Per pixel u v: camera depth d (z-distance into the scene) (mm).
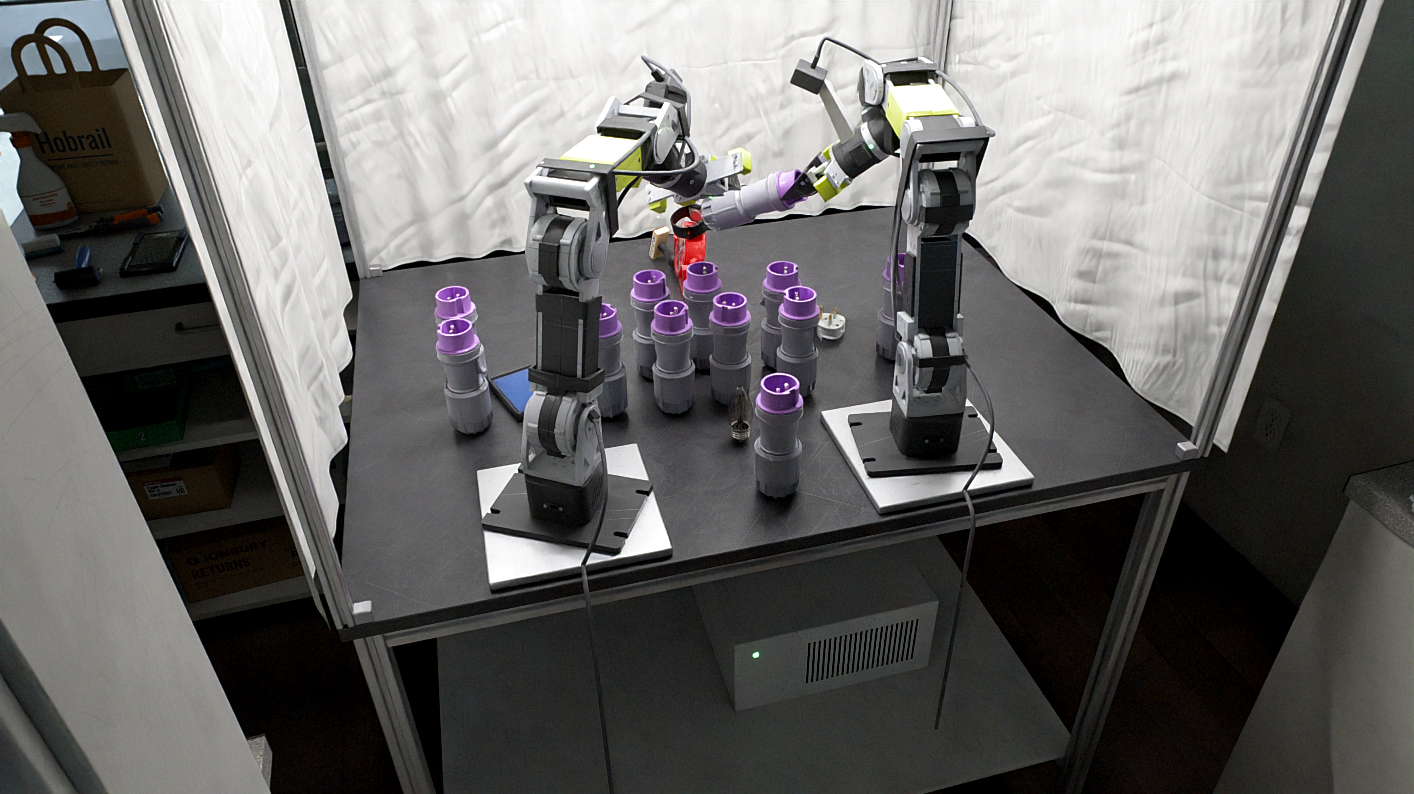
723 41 1729
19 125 1844
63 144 1922
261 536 2186
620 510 1195
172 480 2049
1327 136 1066
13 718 295
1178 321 1325
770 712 1795
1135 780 1924
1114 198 1427
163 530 2064
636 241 1869
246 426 2011
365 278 1759
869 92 1273
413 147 1685
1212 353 1293
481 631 1966
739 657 1713
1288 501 2128
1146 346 1392
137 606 391
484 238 1814
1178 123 1291
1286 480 2123
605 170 1034
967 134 1115
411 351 1550
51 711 308
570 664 1894
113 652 360
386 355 1541
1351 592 1324
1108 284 1488
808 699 1818
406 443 1350
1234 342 1193
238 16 1198
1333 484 2005
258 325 858
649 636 1949
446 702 1824
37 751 305
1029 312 1623
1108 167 1418
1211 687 2105
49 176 1906
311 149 1532
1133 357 1434
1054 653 2188
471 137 1710
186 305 1785
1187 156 1270
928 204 1133
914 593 1787
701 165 1304
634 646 1928
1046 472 1277
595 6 1643
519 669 1885
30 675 299
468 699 1829
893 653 1822
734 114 1817
